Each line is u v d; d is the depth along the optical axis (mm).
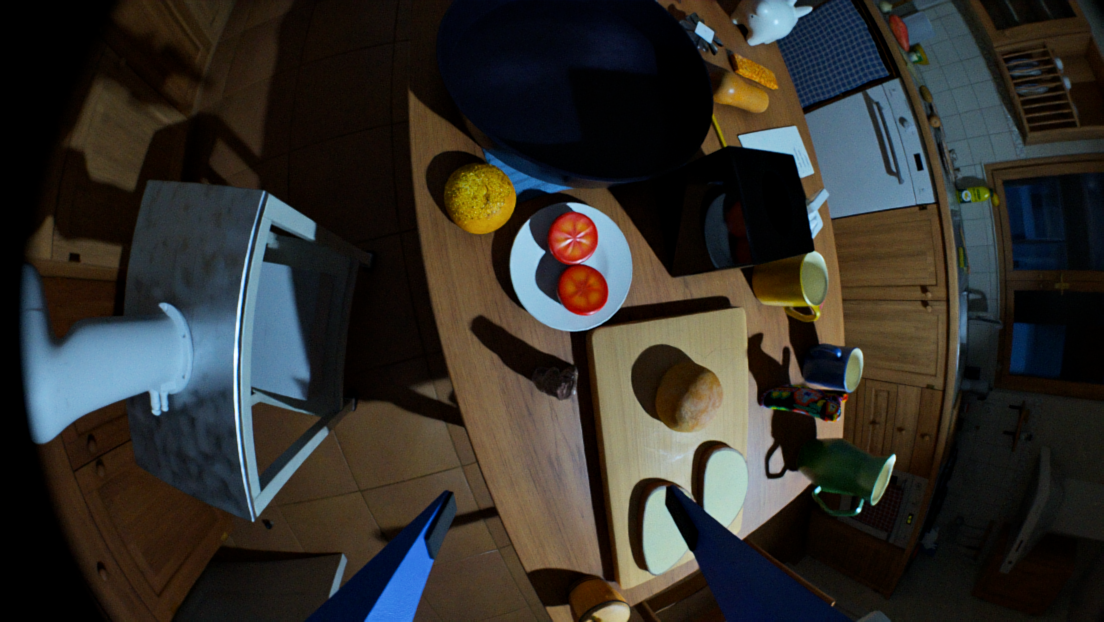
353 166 831
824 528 1786
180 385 190
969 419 1203
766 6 391
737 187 294
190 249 202
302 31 624
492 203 300
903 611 1023
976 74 686
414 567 71
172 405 183
